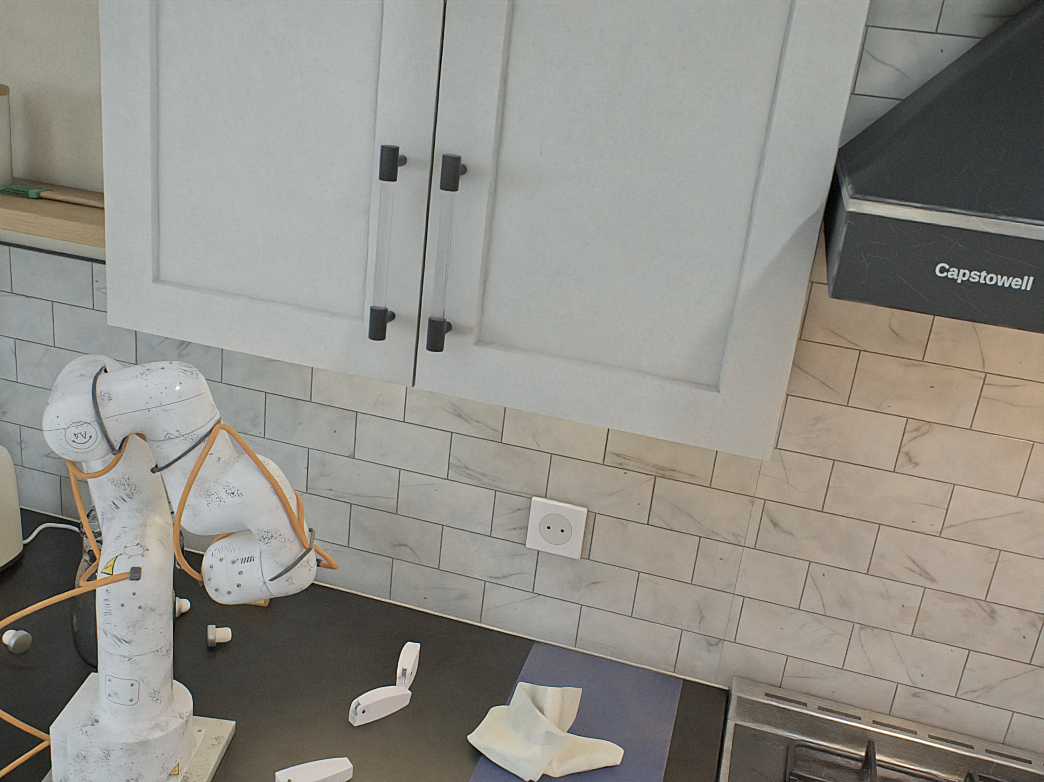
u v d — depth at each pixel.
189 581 1.604
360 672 1.432
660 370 1.027
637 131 0.963
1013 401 1.264
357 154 1.046
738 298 0.977
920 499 1.333
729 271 0.978
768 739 1.416
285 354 1.133
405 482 1.540
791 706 1.422
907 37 1.176
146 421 1.023
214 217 1.114
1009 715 1.388
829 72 0.895
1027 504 1.297
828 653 1.434
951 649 1.382
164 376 1.021
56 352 1.646
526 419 1.453
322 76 1.032
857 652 1.421
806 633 1.434
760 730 1.433
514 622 1.561
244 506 1.060
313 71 1.033
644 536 1.458
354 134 1.041
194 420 1.035
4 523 1.544
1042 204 0.760
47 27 1.484
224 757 1.242
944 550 1.344
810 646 1.438
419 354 1.088
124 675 1.111
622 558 1.478
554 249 1.019
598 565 1.492
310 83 1.037
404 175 1.032
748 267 0.965
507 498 1.500
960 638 1.374
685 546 1.445
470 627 1.571
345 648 1.482
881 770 1.381
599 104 0.965
